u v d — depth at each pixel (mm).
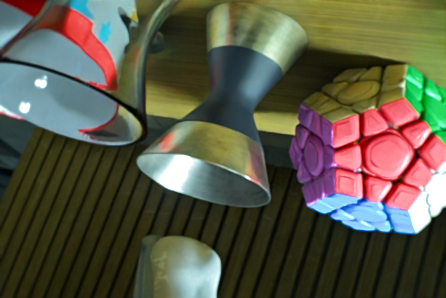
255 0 286
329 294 2158
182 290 106
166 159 300
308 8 281
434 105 288
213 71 294
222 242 2344
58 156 2715
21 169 2731
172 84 394
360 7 269
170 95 410
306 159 305
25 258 2534
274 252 2276
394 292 2116
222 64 291
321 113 291
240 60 288
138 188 2536
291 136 2393
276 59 292
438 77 302
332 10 277
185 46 345
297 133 312
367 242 2216
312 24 291
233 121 275
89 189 2611
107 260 2450
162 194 2498
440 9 254
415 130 273
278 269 2245
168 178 304
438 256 2114
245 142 271
